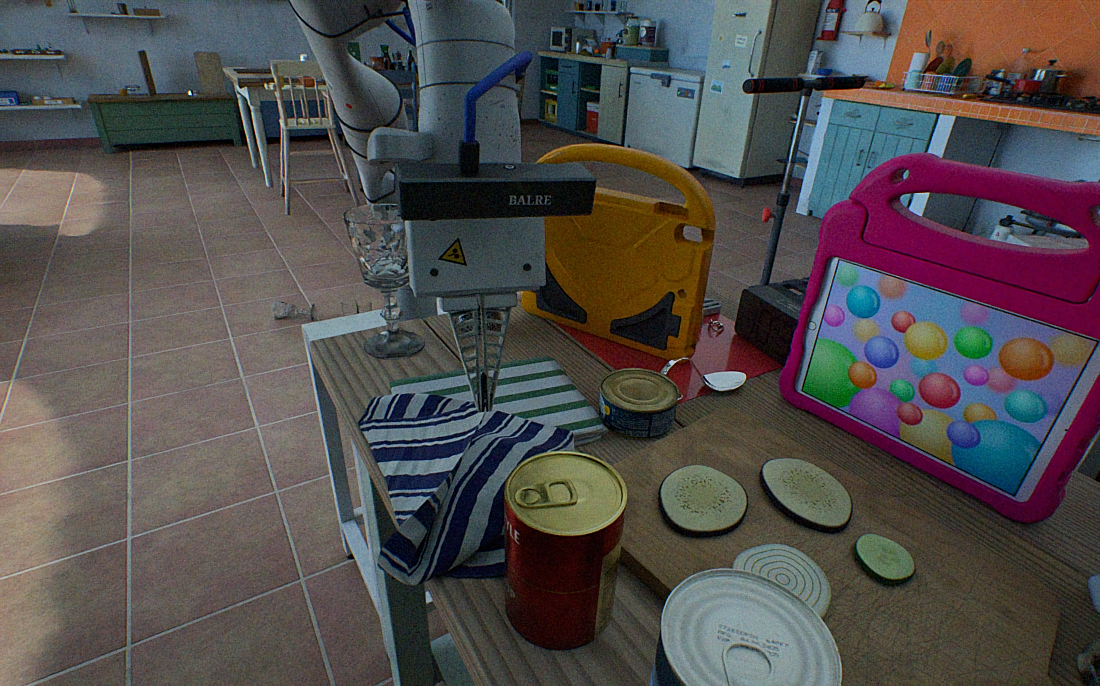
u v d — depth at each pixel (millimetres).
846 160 4230
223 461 1843
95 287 2910
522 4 7256
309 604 1415
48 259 3194
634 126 6282
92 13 5167
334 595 1439
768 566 447
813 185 4495
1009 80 3547
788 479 534
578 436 606
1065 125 3163
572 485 397
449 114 407
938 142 3717
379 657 1305
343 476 1408
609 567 390
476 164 364
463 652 426
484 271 455
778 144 5304
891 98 3882
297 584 1462
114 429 1957
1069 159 3763
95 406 2063
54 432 1930
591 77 7035
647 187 5198
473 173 364
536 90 7832
